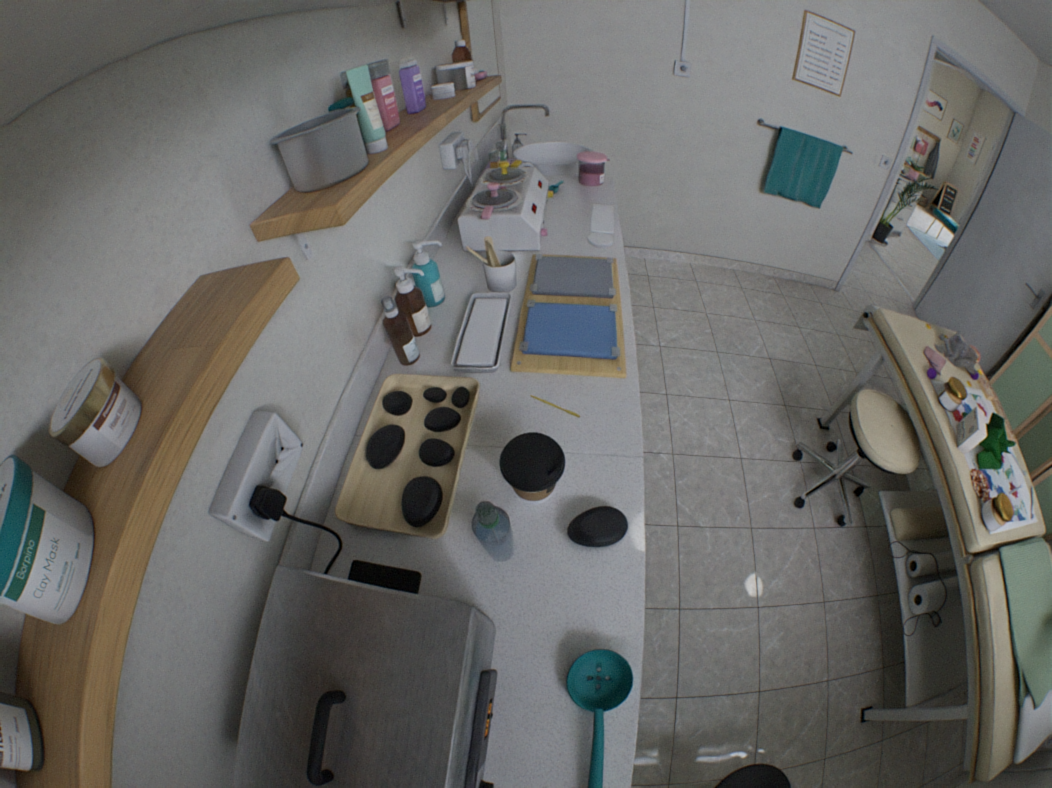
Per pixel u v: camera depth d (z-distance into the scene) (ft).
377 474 2.061
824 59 3.327
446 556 1.807
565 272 2.825
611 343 2.382
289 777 0.811
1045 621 1.169
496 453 2.105
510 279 2.771
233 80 0.822
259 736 0.882
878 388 5.763
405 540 1.859
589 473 2.008
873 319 3.928
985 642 1.548
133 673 0.693
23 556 0.282
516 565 1.769
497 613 1.649
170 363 0.752
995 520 1.894
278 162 1.250
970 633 1.809
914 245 9.540
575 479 1.995
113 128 0.468
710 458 5.248
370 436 2.172
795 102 4.288
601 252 3.128
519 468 1.678
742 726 3.278
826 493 4.767
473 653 1.111
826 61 3.342
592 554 1.775
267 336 1.449
